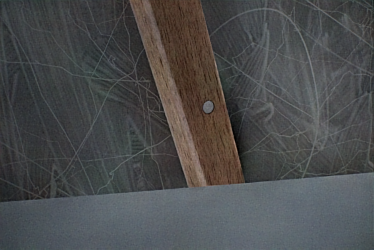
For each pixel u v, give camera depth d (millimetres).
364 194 142
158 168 324
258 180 346
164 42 303
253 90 338
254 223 134
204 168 319
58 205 149
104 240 133
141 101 316
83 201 150
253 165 344
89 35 302
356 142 367
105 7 303
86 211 145
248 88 337
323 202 141
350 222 131
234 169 325
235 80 333
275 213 138
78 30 300
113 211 144
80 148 308
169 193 151
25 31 291
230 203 144
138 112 316
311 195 144
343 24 353
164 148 324
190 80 310
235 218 137
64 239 134
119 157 316
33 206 150
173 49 305
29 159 300
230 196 147
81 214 144
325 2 347
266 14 335
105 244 131
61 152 305
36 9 292
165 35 302
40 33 294
